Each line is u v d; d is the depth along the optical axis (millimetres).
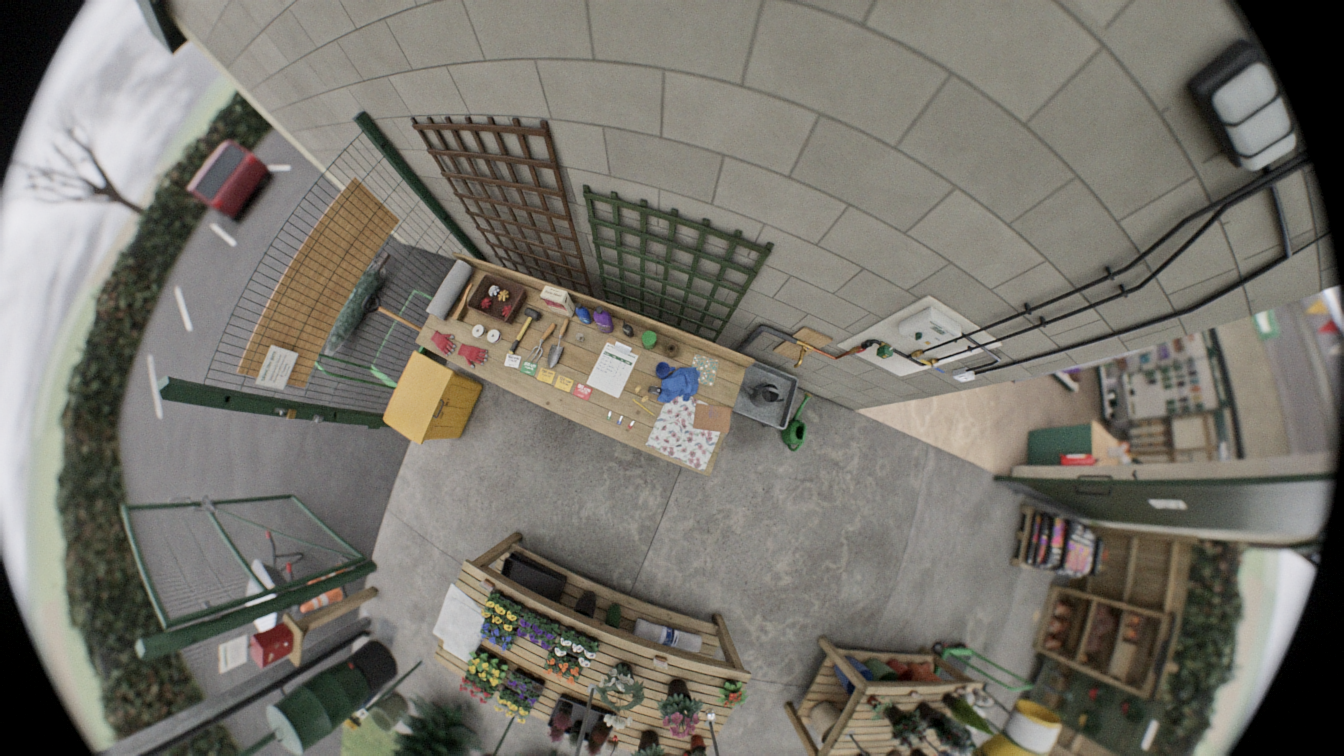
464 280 1667
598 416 1527
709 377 1589
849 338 1395
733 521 2131
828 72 433
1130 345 391
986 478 2176
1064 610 1403
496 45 561
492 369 1582
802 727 1367
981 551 1963
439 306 1562
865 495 2173
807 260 1044
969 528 2042
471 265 1732
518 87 707
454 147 1059
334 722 788
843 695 1518
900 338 1170
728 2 369
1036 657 1420
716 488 2199
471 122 883
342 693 998
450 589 1322
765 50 444
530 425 2301
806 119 562
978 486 2157
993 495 2121
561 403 1541
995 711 1302
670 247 1289
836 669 1563
